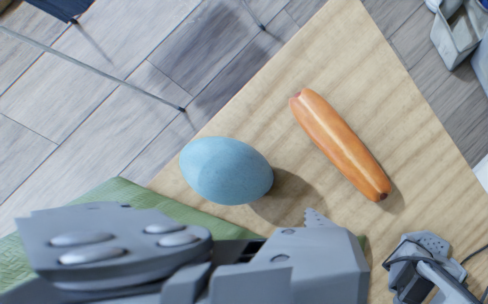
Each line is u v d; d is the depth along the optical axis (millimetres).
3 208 655
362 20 173
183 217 167
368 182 193
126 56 637
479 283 314
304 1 729
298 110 159
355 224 231
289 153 187
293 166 192
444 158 241
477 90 1049
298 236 61
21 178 647
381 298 278
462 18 915
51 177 668
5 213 660
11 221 670
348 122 195
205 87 719
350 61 180
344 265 53
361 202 225
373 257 253
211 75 713
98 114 657
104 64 628
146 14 623
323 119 164
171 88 691
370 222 236
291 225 208
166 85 685
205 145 129
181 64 681
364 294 63
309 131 166
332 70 178
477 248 308
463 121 1080
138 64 650
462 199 269
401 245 189
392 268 175
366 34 177
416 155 228
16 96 594
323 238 65
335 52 174
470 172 259
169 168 163
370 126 202
